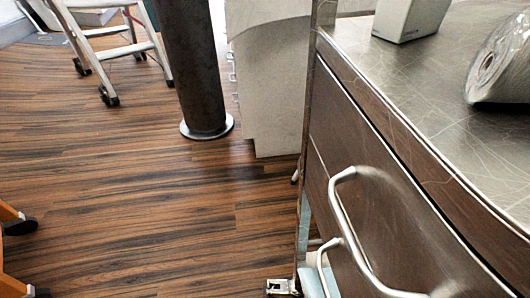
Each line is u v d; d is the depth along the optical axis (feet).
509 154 0.518
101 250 3.542
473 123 0.593
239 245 3.523
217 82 4.774
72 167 4.724
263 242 3.544
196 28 4.046
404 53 0.883
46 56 8.229
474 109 0.631
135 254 3.480
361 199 0.897
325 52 1.071
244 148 4.980
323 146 1.230
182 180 4.418
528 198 0.445
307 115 1.404
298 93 4.064
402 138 0.635
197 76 4.465
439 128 0.584
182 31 4.009
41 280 3.325
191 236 3.645
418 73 0.776
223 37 9.439
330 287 2.158
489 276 0.469
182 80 4.521
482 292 0.488
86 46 5.626
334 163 1.112
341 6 3.226
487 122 0.593
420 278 0.636
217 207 3.989
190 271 3.291
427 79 0.748
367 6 3.264
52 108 6.156
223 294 3.083
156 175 4.521
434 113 0.626
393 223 0.719
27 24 9.419
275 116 4.265
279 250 3.455
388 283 0.788
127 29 7.305
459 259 0.516
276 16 3.174
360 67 0.819
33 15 9.758
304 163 1.614
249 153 4.871
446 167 0.515
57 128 5.591
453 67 0.792
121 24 10.670
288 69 3.804
